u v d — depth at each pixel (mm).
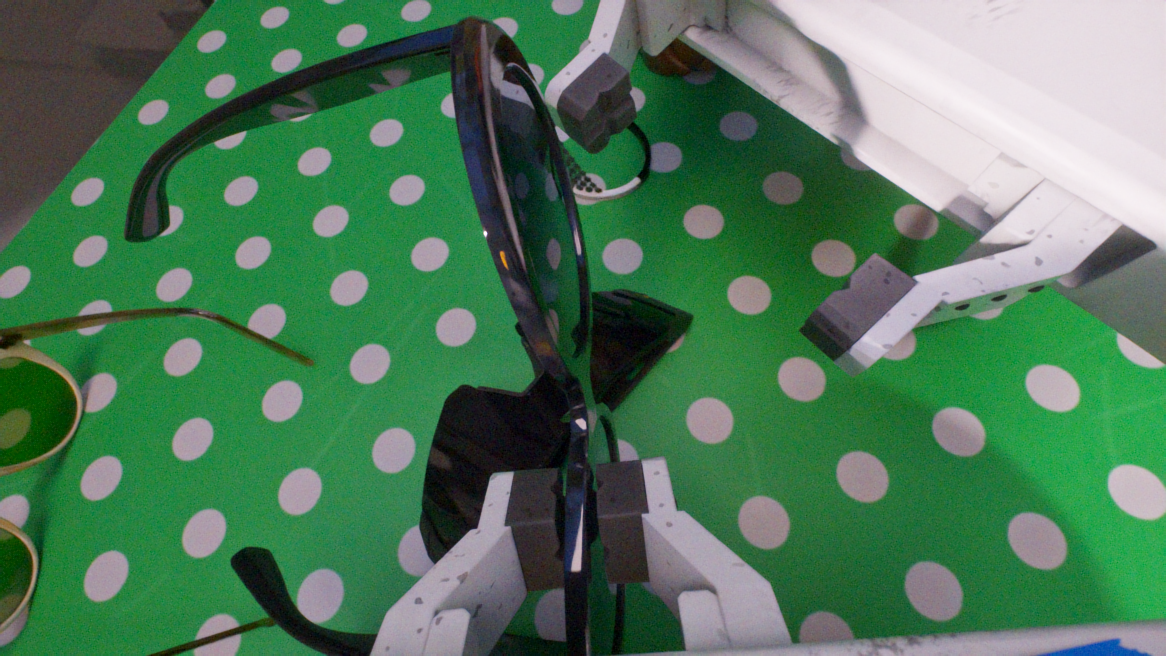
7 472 224
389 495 227
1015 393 217
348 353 254
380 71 104
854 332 98
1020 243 95
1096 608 187
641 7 134
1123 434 207
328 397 247
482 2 337
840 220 254
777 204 261
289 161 304
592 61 129
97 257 292
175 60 346
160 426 250
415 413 240
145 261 287
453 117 303
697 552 82
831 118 132
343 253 276
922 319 106
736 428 223
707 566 79
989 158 110
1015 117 93
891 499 207
